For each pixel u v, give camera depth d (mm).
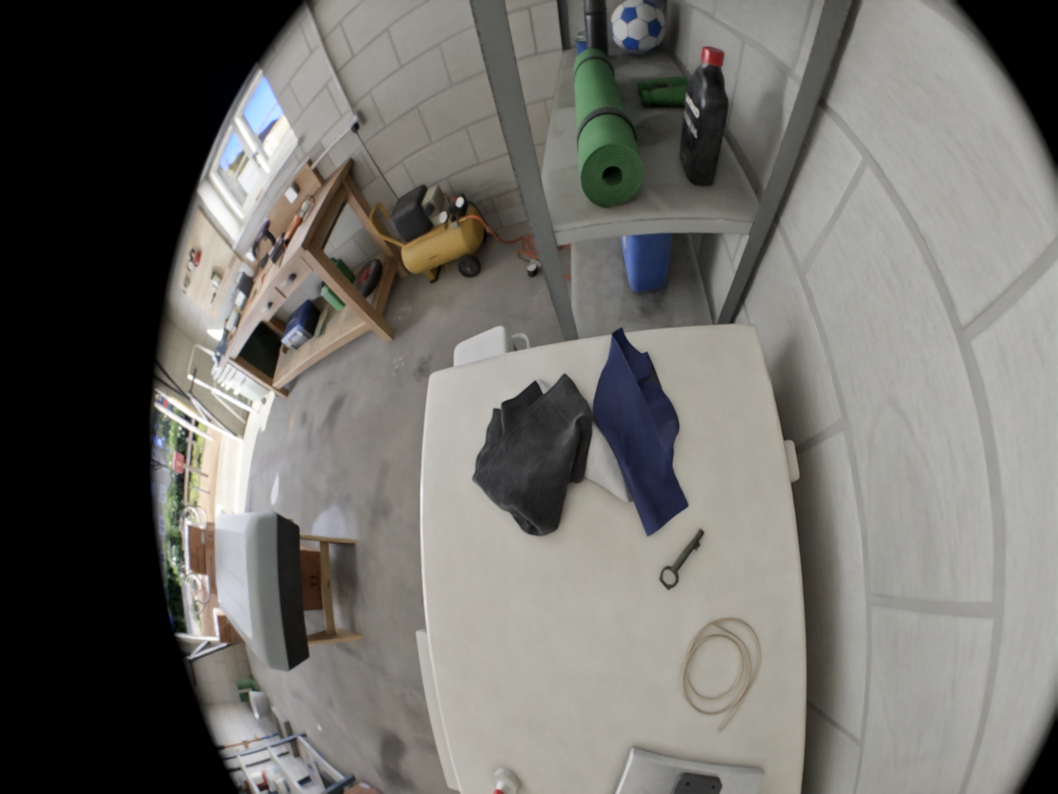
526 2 507
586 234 450
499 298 1466
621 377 400
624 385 400
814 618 439
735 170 483
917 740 143
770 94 332
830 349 373
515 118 250
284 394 1333
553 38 695
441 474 387
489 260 1537
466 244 1304
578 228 436
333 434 1296
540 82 877
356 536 1160
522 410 396
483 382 419
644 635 343
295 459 1252
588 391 414
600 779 292
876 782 183
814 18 146
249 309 536
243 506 1111
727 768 287
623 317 851
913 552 224
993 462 114
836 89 192
